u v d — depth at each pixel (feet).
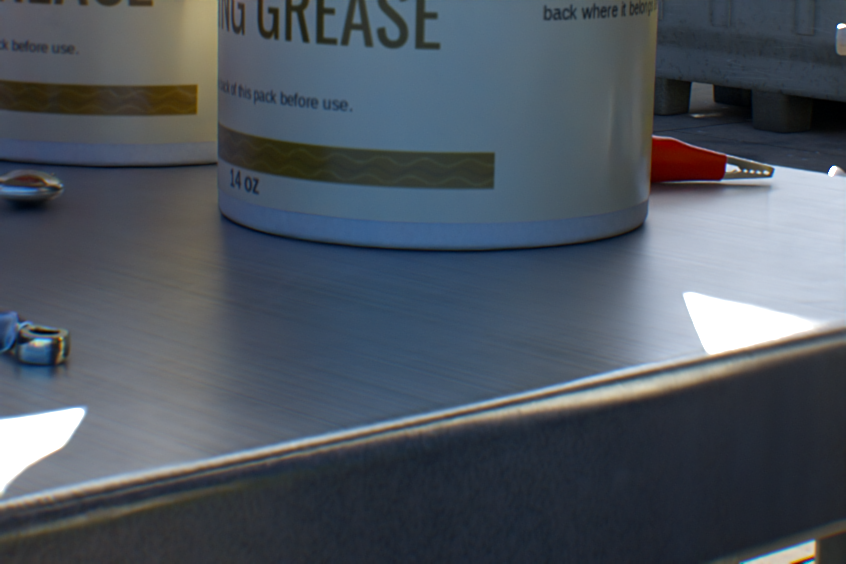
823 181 1.907
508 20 1.551
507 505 1.170
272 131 1.594
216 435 1.091
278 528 1.067
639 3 1.628
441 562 1.141
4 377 1.192
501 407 1.171
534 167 1.568
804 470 1.335
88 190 1.777
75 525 0.992
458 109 1.550
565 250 1.577
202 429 1.101
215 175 1.864
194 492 1.036
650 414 1.240
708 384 1.272
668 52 25.464
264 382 1.194
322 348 1.272
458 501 1.146
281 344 1.280
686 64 25.282
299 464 1.078
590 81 1.588
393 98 1.551
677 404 1.254
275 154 1.593
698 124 25.039
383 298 1.407
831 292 1.457
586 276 1.489
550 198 1.576
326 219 1.573
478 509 1.156
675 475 1.257
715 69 24.986
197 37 1.898
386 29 1.547
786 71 24.281
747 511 1.302
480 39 1.548
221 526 1.044
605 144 1.604
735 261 1.552
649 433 1.240
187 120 1.900
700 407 1.268
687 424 1.261
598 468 1.214
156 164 1.896
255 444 1.077
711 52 25.016
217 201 1.741
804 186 1.878
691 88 28.380
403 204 1.556
